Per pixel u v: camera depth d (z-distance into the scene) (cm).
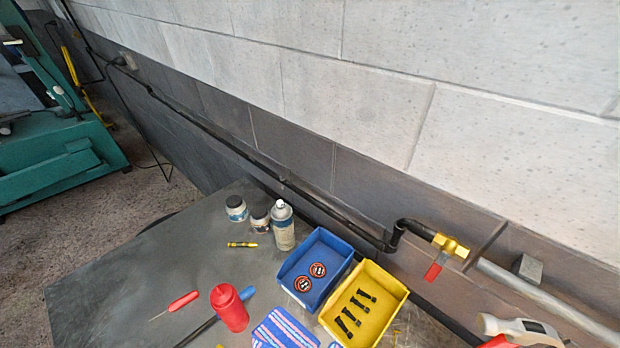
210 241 79.0
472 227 46.0
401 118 44.6
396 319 60.9
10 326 134.1
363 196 63.7
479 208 43.4
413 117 42.9
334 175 67.8
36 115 211.6
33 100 325.9
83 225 190.0
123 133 306.4
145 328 59.0
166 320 60.5
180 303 62.0
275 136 79.3
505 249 43.6
